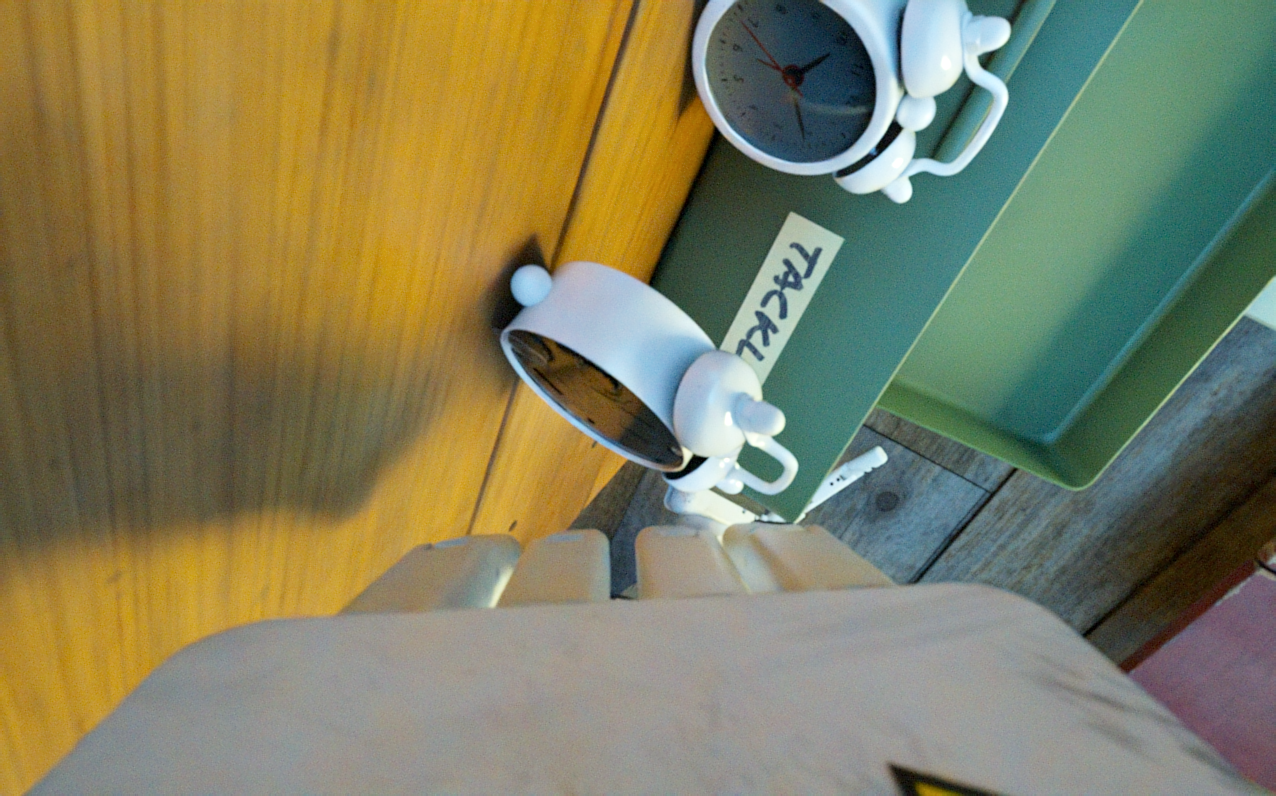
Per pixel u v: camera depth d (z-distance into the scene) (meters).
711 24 0.182
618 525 0.891
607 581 0.106
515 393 0.216
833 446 0.282
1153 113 0.446
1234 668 0.537
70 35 0.061
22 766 0.104
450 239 0.134
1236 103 0.441
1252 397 0.572
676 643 0.059
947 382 0.541
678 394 0.154
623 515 0.880
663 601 0.066
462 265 0.144
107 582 0.100
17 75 0.059
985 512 0.694
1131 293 0.501
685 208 0.277
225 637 0.061
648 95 0.185
